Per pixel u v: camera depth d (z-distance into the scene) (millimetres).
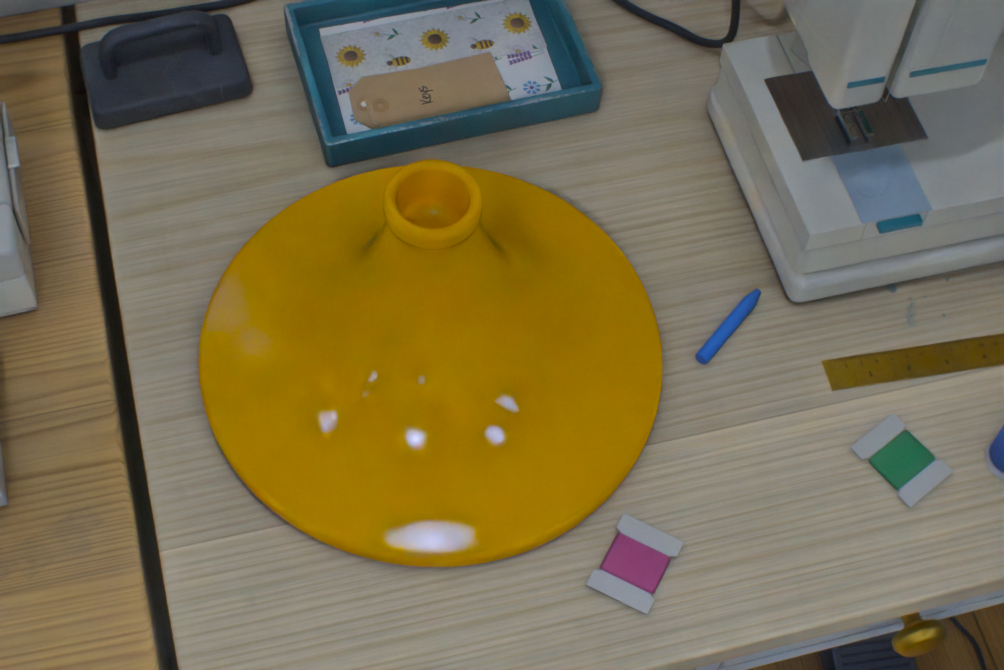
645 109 1067
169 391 936
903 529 904
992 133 967
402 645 856
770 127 962
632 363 937
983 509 912
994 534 904
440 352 866
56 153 1030
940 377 960
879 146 956
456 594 873
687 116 1065
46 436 917
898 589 884
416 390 875
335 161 1025
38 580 868
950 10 815
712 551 893
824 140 957
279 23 1098
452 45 1083
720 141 1054
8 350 947
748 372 957
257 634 856
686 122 1062
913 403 950
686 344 967
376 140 1020
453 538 874
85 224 1000
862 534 901
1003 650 1651
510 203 994
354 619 863
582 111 1058
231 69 1050
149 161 1028
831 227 923
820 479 920
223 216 1006
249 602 866
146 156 1031
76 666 842
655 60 1091
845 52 831
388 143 1026
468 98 1057
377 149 1028
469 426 882
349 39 1082
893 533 902
